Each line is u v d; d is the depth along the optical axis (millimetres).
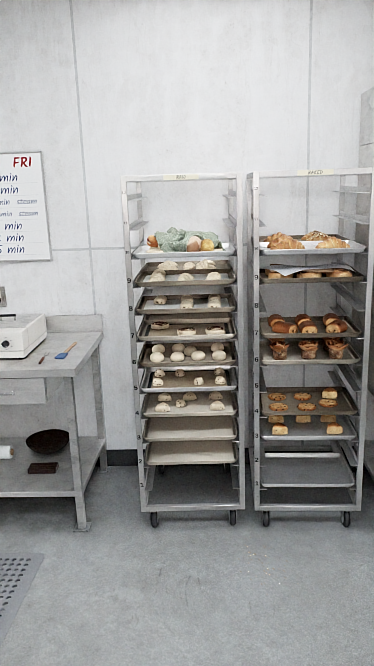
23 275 3216
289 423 2852
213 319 2865
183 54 2885
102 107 2966
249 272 3095
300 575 2477
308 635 2149
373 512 2926
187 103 2946
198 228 3112
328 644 2104
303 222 3084
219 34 2855
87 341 3064
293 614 2255
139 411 2648
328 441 3418
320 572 2492
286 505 2756
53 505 3091
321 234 2795
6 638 2183
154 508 2781
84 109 2971
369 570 2494
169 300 2806
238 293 2497
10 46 2904
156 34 2865
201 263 3005
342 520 2806
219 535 2778
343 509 2737
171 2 2825
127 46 2885
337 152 2983
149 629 2204
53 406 3422
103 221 3121
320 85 2901
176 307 2646
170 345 2902
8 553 2689
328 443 3422
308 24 2829
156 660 2059
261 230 3103
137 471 3429
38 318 3006
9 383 2649
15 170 3056
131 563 2593
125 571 2541
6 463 3119
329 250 2426
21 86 2953
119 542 2749
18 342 2750
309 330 2558
